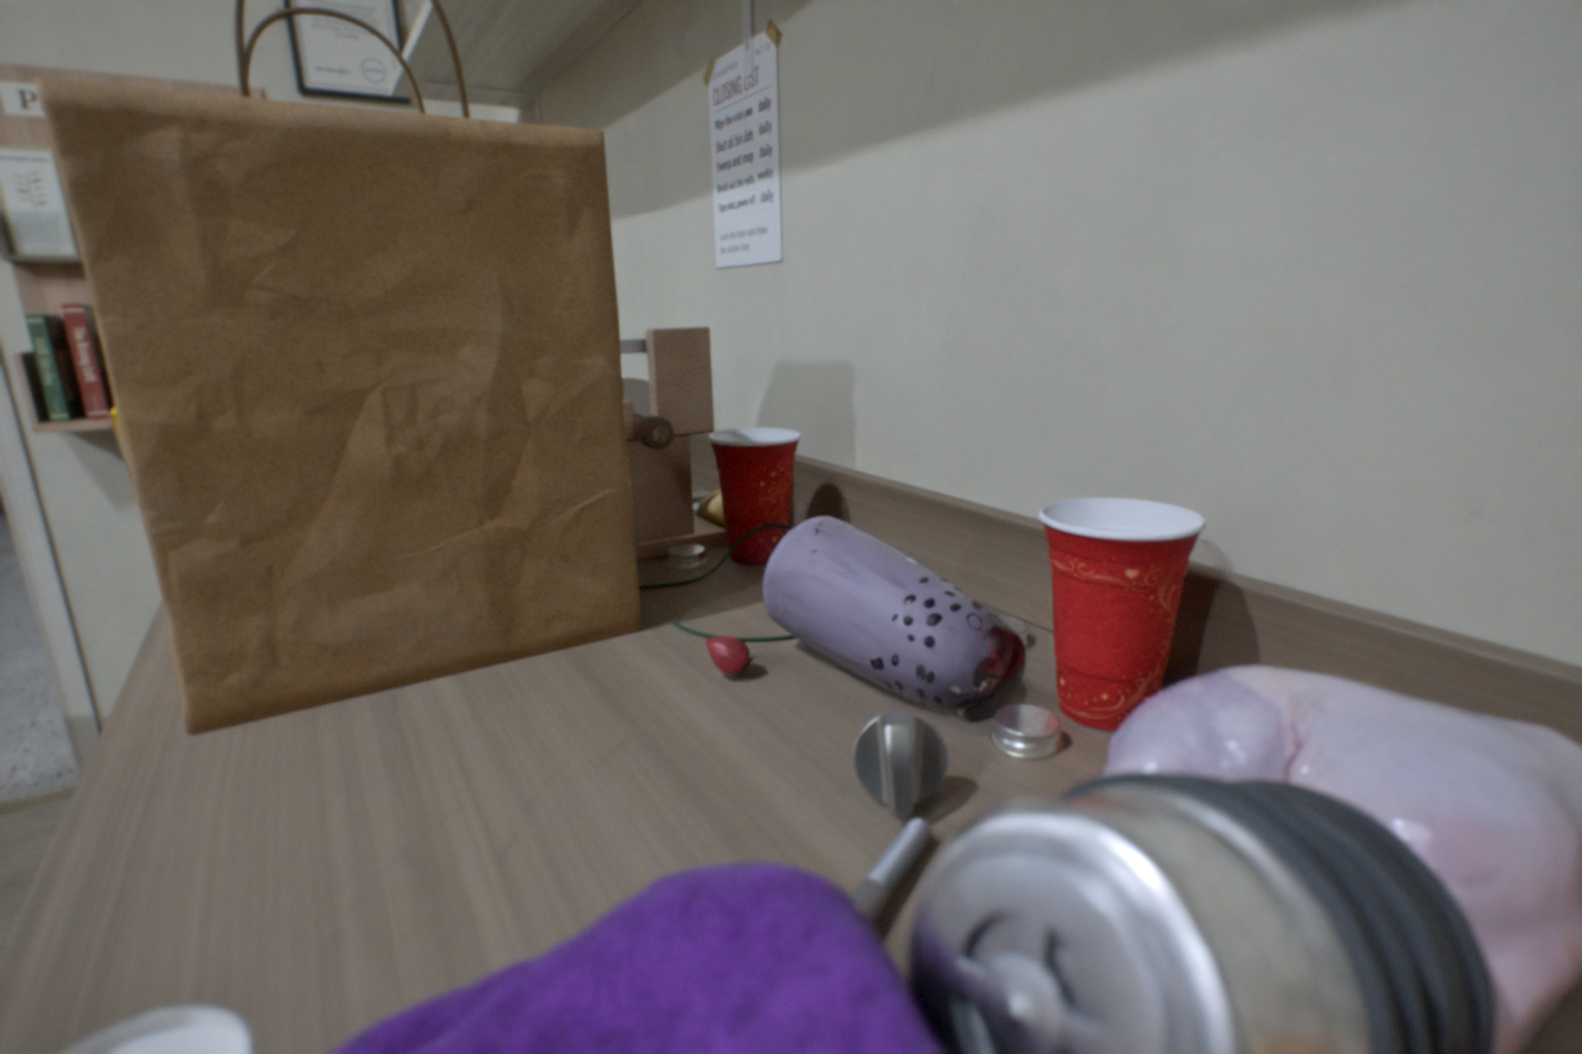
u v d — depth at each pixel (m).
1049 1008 0.150
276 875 0.329
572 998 0.184
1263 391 0.428
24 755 2.199
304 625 0.459
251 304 0.416
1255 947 0.146
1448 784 0.231
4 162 1.656
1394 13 0.355
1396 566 0.387
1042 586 0.556
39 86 0.361
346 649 0.473
